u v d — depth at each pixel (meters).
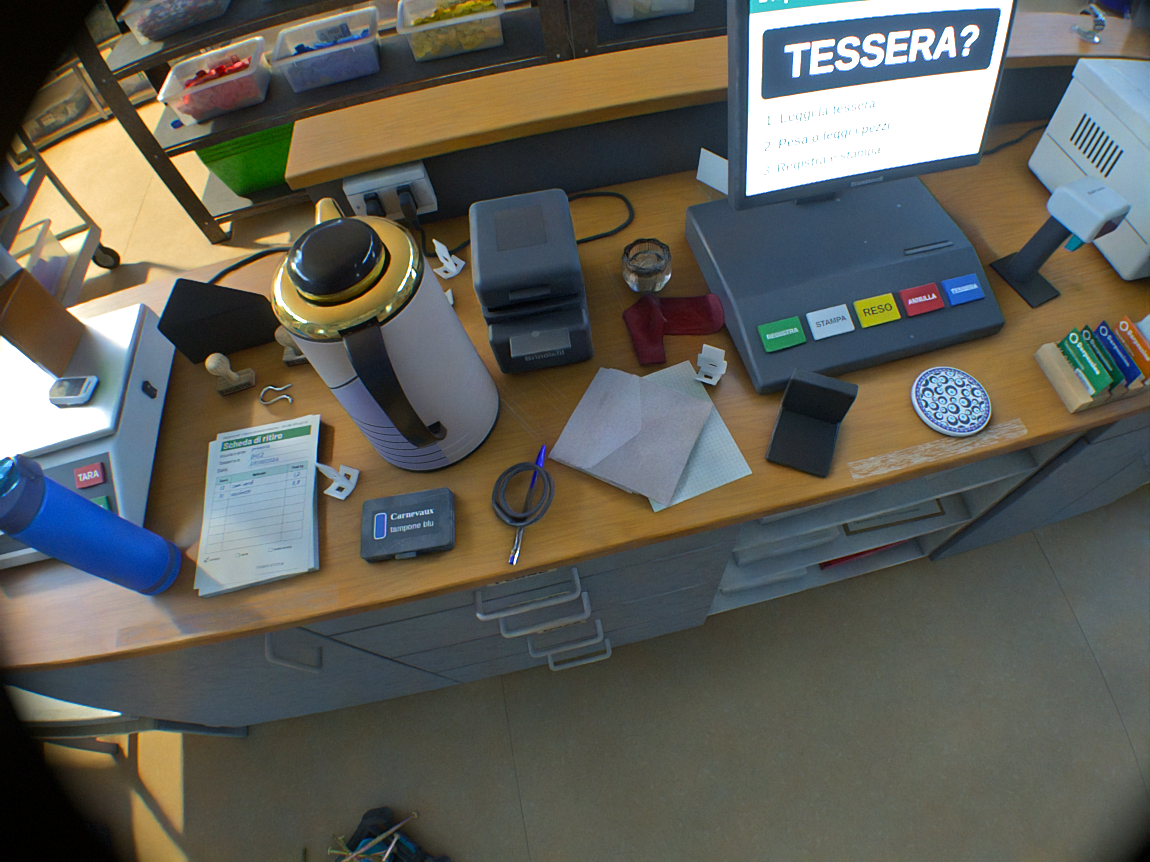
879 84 0.594
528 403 0.748
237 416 0.763
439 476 0.704
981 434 0.694
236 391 0.780
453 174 0.858
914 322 0.737
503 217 0.717
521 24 2.120
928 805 1.245
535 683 1.432
